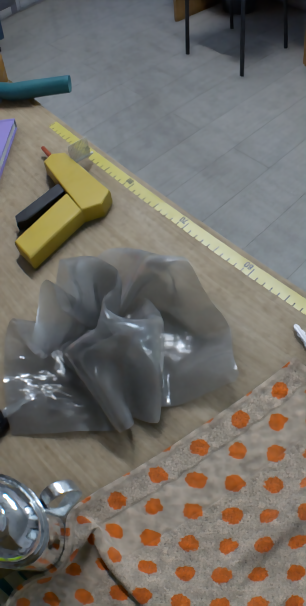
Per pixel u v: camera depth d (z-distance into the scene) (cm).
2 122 71.1
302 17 304.6
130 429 39.8
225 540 31.5
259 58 264.9
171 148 209.7
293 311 49.9
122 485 34.9
